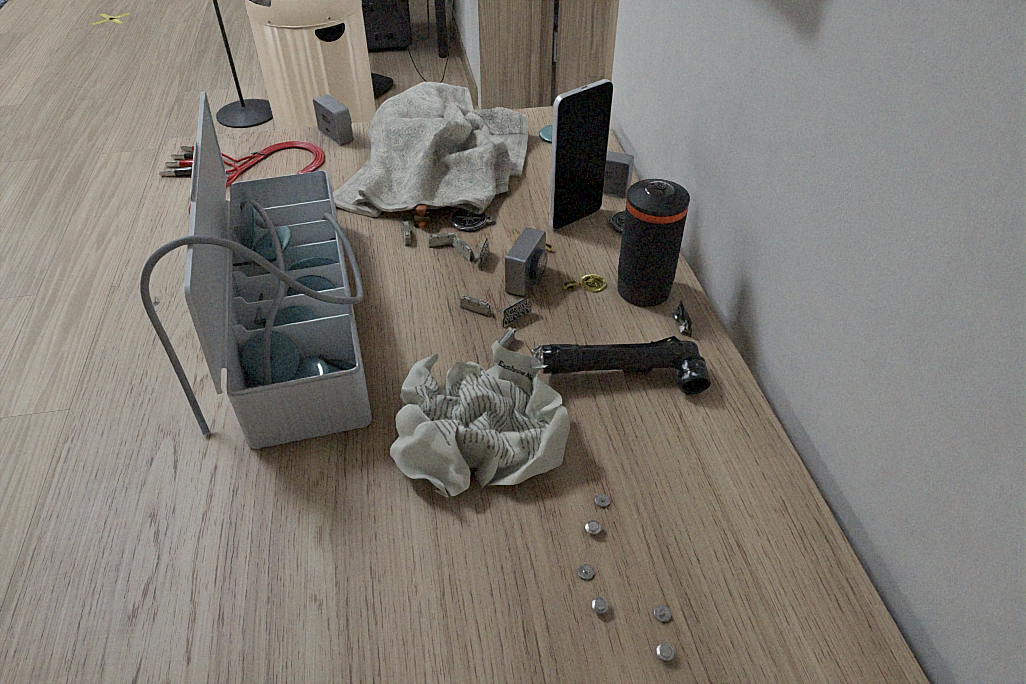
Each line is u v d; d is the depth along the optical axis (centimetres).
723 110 73.6
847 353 57.5
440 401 61.9
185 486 59.7
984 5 40.5
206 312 56.8
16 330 185.2
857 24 51.4
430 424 57.8
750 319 73.4
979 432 44.7
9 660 49.5
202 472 60.7
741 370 69.1
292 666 49.2
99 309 191.0
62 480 60.2
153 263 53.8
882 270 52.0
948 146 44.4
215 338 59.1
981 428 44.5
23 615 51.8
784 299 66.2
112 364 69.9
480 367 66.6
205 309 56.6
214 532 56.6
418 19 337.7
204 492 59.3
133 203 227.1
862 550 58.8
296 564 54.6
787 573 54.0
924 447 49.9
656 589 53.1
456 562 54.7
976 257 43.3
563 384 67.8
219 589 53.2
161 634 50.8
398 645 50.2
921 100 46.1
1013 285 40.9
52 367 175.7
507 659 49.5
